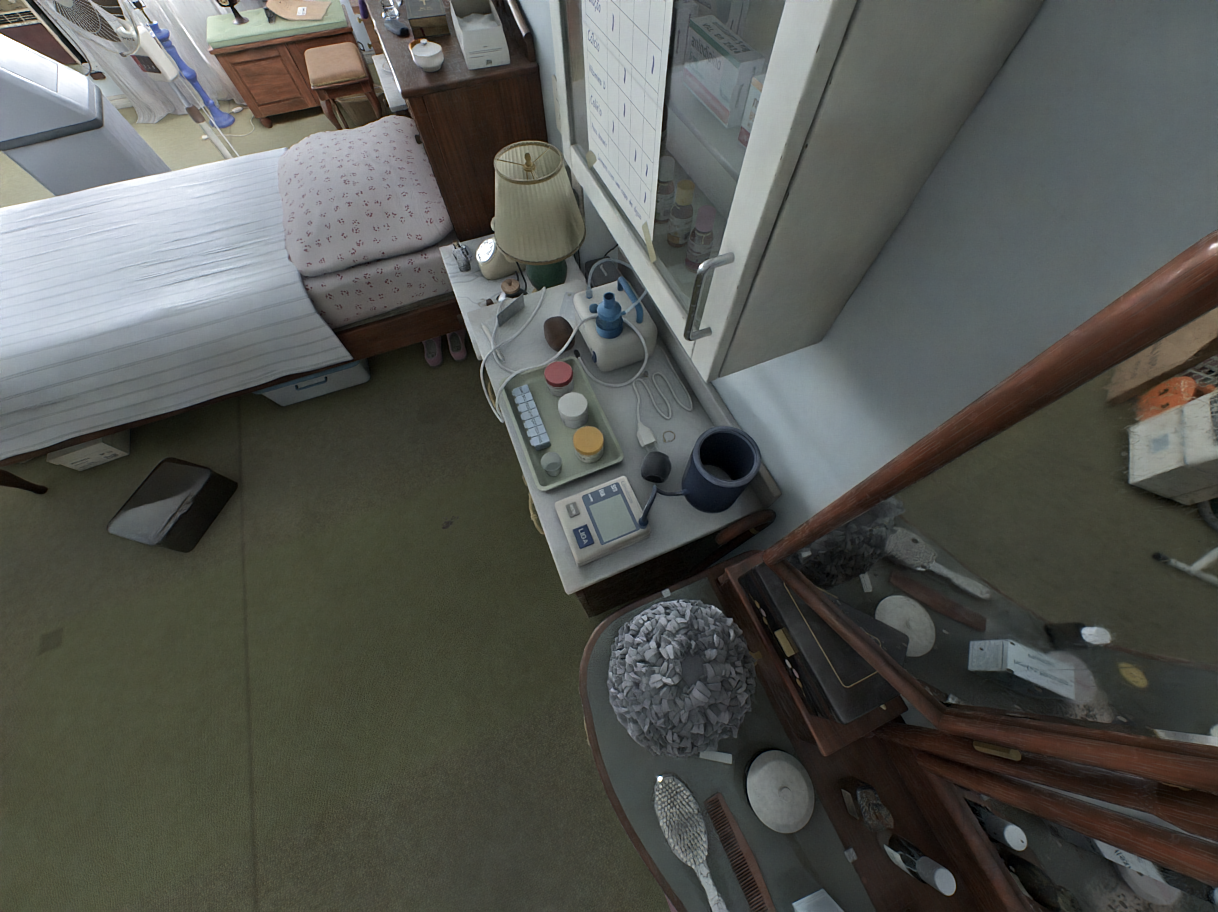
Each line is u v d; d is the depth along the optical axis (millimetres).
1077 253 281
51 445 1501
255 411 1841
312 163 1541
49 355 1280
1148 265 254
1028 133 282
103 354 1308
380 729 1323
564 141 664
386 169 1516
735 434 702
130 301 1372
